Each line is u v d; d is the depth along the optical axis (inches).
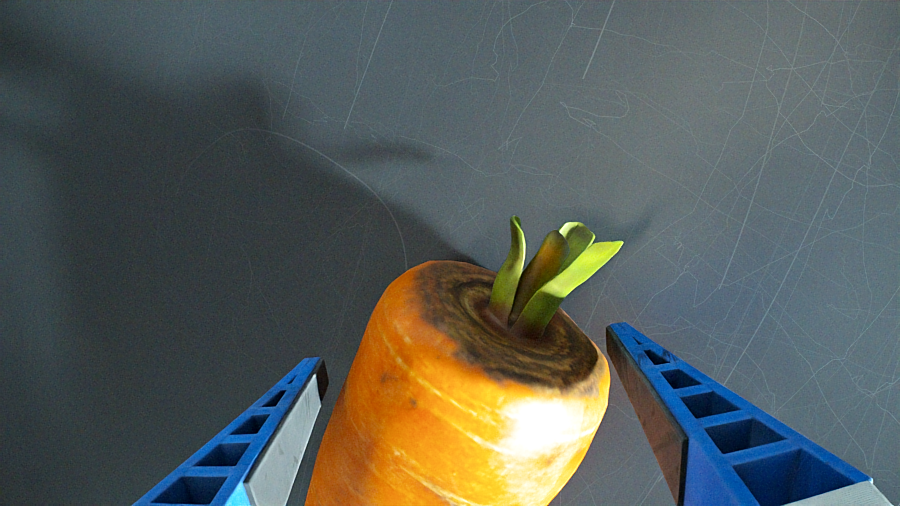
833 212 5.07
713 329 5.74
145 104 8.76
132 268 9.38
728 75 5.33
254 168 7.92
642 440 6.20
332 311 7.68
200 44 8.09
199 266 8.63
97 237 9.75
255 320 8.28
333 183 7.40
